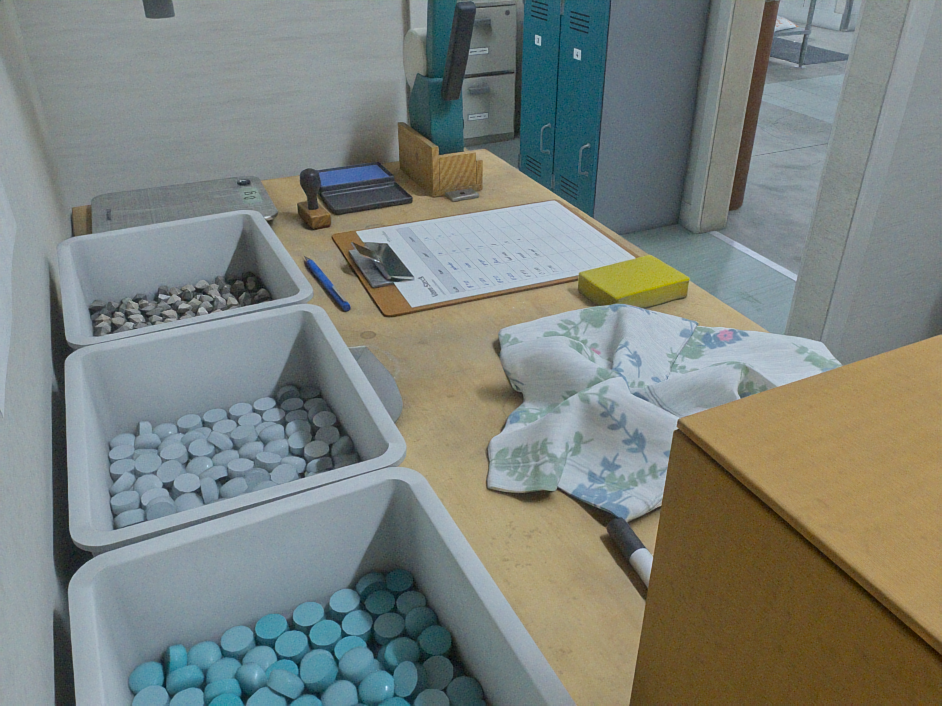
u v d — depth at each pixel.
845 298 1.931
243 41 1.107
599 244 0.961
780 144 4.256
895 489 0.216
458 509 0.572
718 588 0.245
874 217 1.832
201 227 0.724
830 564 0.200
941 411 0.247
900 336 2.137
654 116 3.005
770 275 2.900
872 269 1.947
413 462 0.617
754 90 3.174
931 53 1.680
